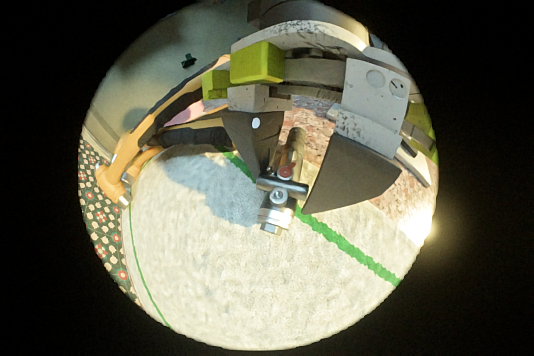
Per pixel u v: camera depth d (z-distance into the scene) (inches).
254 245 2.84
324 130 5.12
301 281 1.97
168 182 4.95
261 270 2.38
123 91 14.29
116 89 11.25
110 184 3.03
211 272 2.44
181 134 4.23
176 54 20.89
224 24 20.84
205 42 24.22
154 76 20.97
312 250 2.43
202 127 4.15
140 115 25.53
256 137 2.25
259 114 2.00
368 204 2.61
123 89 13.83
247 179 4.14
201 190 4.25
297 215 3.10
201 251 2.88
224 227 3.28
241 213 3.47
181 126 4.30
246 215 3.40
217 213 3.60
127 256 2.49
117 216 4.17
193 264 2.61
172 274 2.32
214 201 3.87
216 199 3.91
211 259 2.71
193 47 23.04
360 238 2.15
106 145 14.51
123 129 21.75
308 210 2.45
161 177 5.33
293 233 2.84
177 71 26.52
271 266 2.41
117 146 4.15
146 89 21.75
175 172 5.24
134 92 18.41
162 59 18.48
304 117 6.01
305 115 6.13
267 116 2.20
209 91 2.62
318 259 2.23
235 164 4.66
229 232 3.17
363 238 2.11
